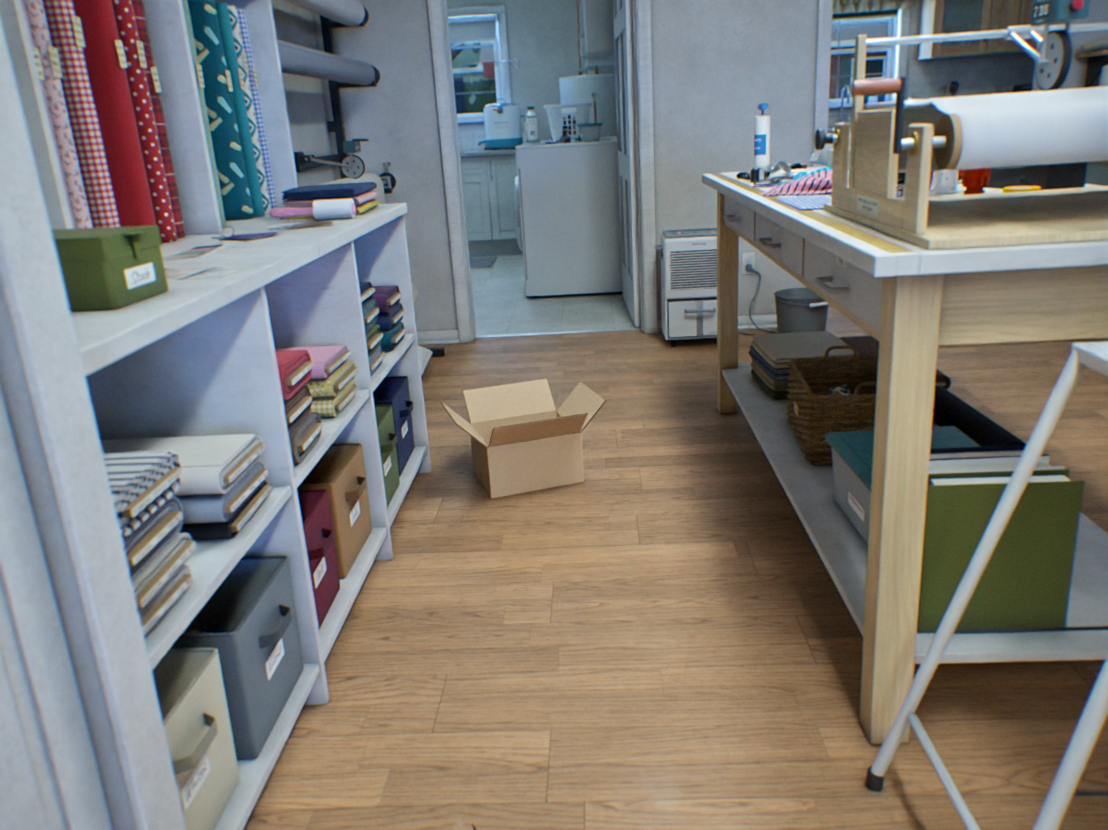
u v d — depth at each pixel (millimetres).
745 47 4379
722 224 3250
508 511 2704
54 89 1656
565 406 3033
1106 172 4133
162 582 1204
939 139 1367
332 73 3478
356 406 2169
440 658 1976
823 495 2254
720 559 2339
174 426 1663
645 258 4698
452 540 2536
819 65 4377
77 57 1700
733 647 1953
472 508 2741
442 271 4763
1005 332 1416
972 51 7562
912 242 1401
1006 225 1427
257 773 1509
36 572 880
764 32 4356
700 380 3917
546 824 1494
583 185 5723
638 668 1898
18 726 849
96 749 972
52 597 903
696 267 4348
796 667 1871
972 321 1412
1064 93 1435
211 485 1419
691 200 4609
